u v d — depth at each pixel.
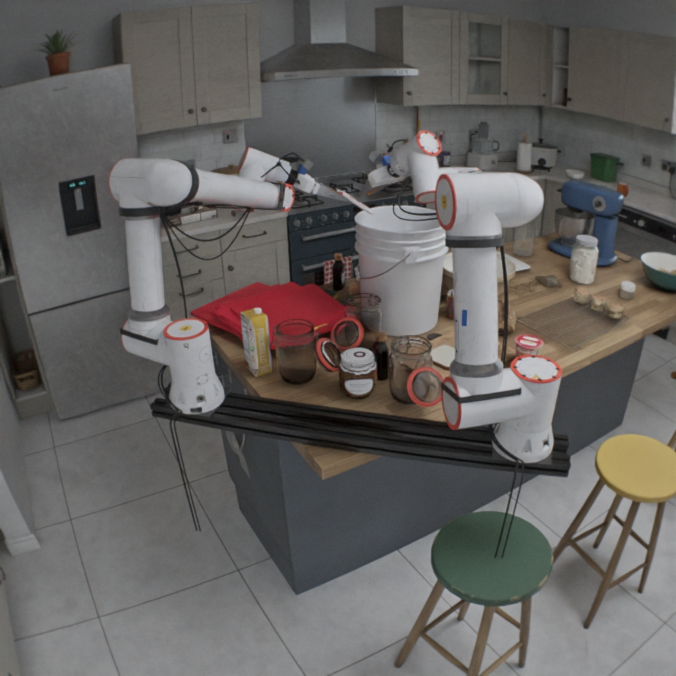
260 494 2.024
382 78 3.751
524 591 1.278
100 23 2.749
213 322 1.974
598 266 2.457
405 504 2.110
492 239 1.098
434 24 3.493
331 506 1.900
